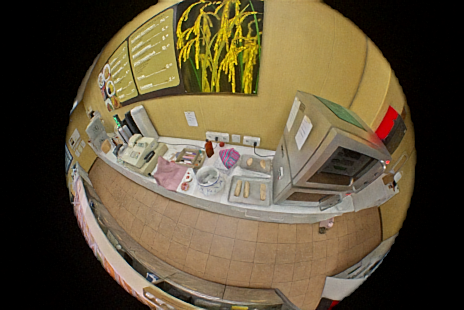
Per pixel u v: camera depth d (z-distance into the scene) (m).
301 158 0.419
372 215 1.086
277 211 0.706
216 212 1.345
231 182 0.844
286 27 0.300
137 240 0.929
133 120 0.892
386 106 0.197
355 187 0.392
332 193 0.473
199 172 0.738
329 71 0.433
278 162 0.783
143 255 0.635
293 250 1.080
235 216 1.312
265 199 0.768
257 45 0.430
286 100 0.699
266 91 0.681
